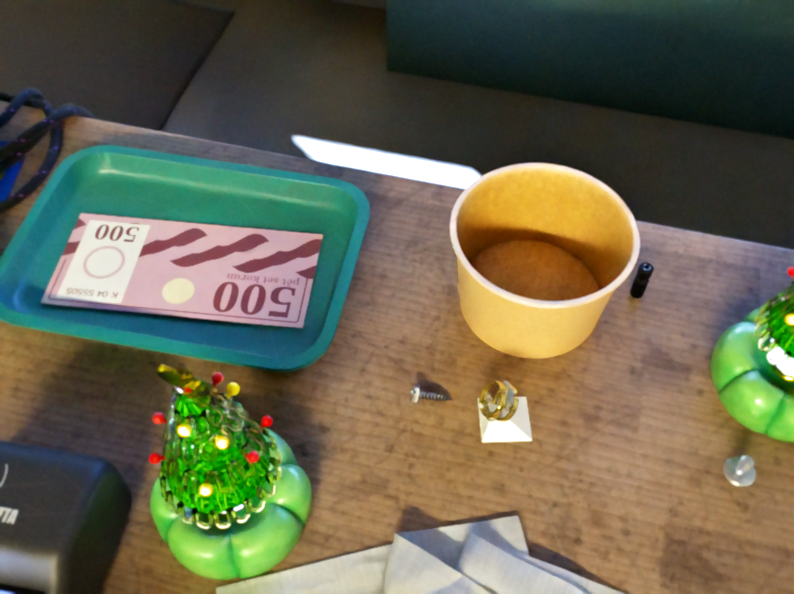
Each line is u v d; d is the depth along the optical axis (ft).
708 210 5.773
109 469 1.212
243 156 1.803
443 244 1.660
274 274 1.599
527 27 5.998
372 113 6.344
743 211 5.769
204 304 1.556
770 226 5.689
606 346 1.519
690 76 5.981
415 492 1.351
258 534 1.233
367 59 6.723
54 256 1.629
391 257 1.640
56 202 1.669
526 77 6.346
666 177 5.958
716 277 1.614
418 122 6.287
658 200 5.826
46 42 6.801
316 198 1.698
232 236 1.654
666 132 6.233
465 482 1.362
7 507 1.145
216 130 6.227
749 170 6.003
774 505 1.341
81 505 1.152
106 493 1.208
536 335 1.426
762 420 1.391
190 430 1.028
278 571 1.275
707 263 1.634
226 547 1.227
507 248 1.624
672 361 1.501
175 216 1.691
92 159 1.729
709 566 1.282
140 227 1.667
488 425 1.397
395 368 1.490
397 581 1.225
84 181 1.736
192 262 1.615
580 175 1.490
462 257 1.375
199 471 1.119
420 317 1.555
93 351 1.508
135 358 1.500
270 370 1.423
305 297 1.567
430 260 1.636
